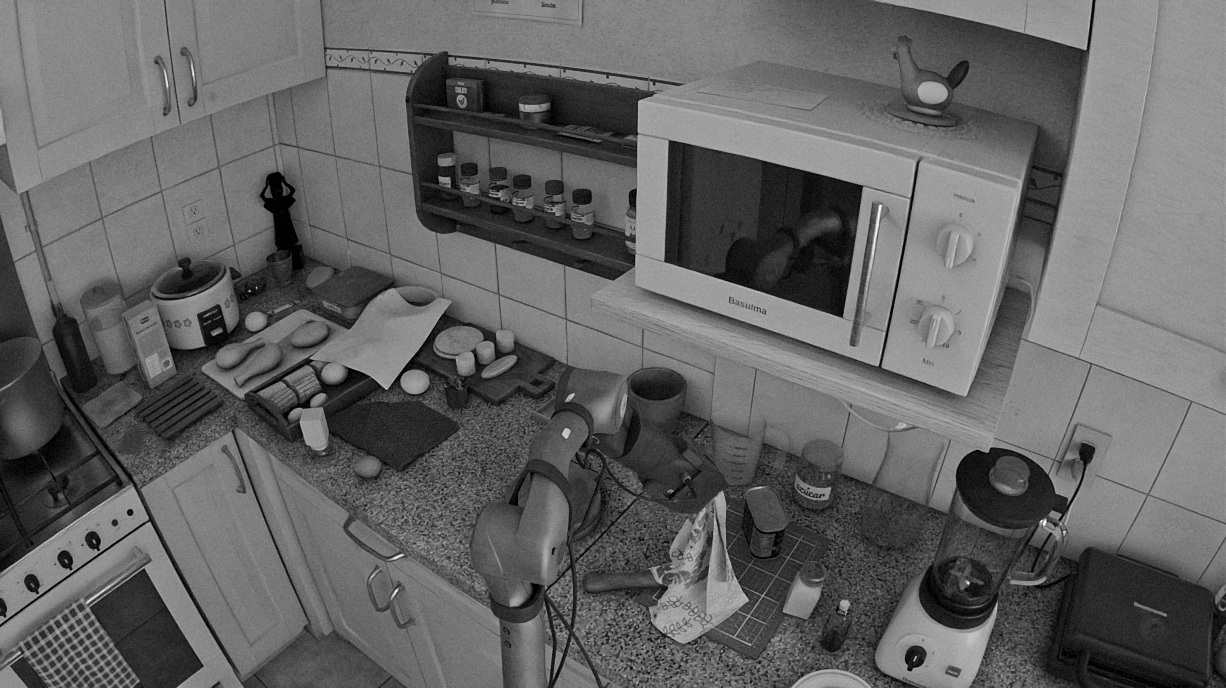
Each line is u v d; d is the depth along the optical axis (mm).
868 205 776
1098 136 635
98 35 1233
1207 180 579
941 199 723
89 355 1726
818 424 1408
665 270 977
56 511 1262
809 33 1097
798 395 1407
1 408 1261
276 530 1757
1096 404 1048
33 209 1461
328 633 1970
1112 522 1101
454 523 1311
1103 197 658
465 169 1542
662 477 966
